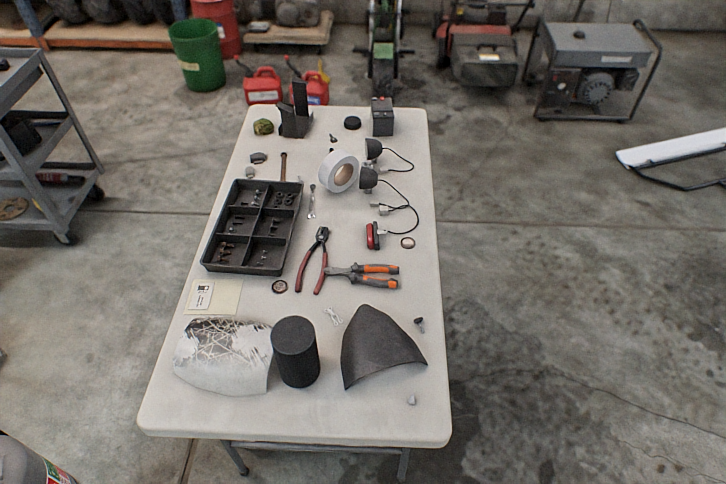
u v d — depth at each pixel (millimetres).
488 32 3196
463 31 3205
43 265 2182
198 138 2830
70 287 2100
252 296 1168
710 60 3484
